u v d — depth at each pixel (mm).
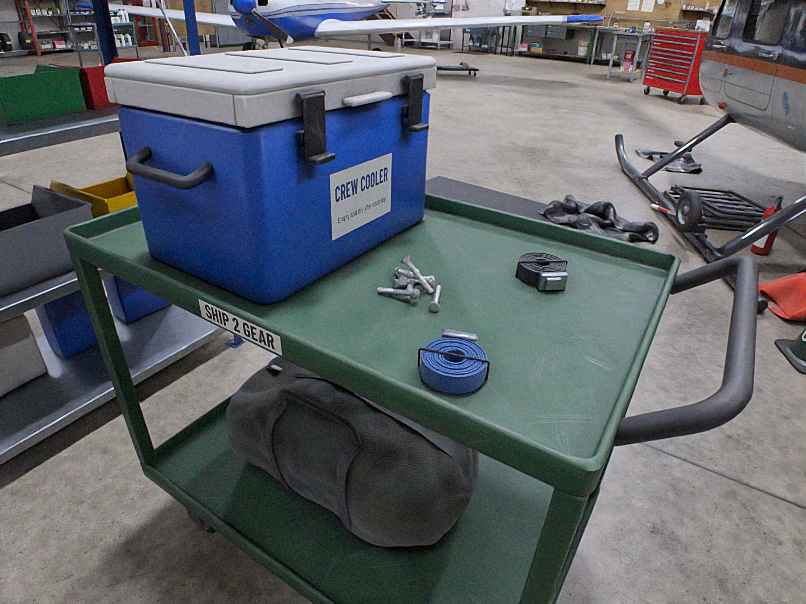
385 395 579
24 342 1555
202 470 1228
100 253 835
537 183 3989
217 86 604
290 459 1057
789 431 1694
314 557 1045
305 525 1110
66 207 1511
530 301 792
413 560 1048
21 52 12139
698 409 470
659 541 1328
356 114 769
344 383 612
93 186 1802
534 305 781
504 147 4951
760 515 1399
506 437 504
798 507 1422
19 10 11799
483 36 15083
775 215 2639
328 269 831
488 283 837
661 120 6628
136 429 1134
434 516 963
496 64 11999
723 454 1600
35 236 1329
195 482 1196
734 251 2699
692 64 7588
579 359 666
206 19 9634
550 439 541
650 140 5529
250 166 641
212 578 1206
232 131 626
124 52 12698
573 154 4828
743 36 3336
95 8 1641
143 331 1881
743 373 484
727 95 3566
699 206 2824
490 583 1008
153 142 723
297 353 639
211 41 13811
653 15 12505
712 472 1535
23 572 1185
